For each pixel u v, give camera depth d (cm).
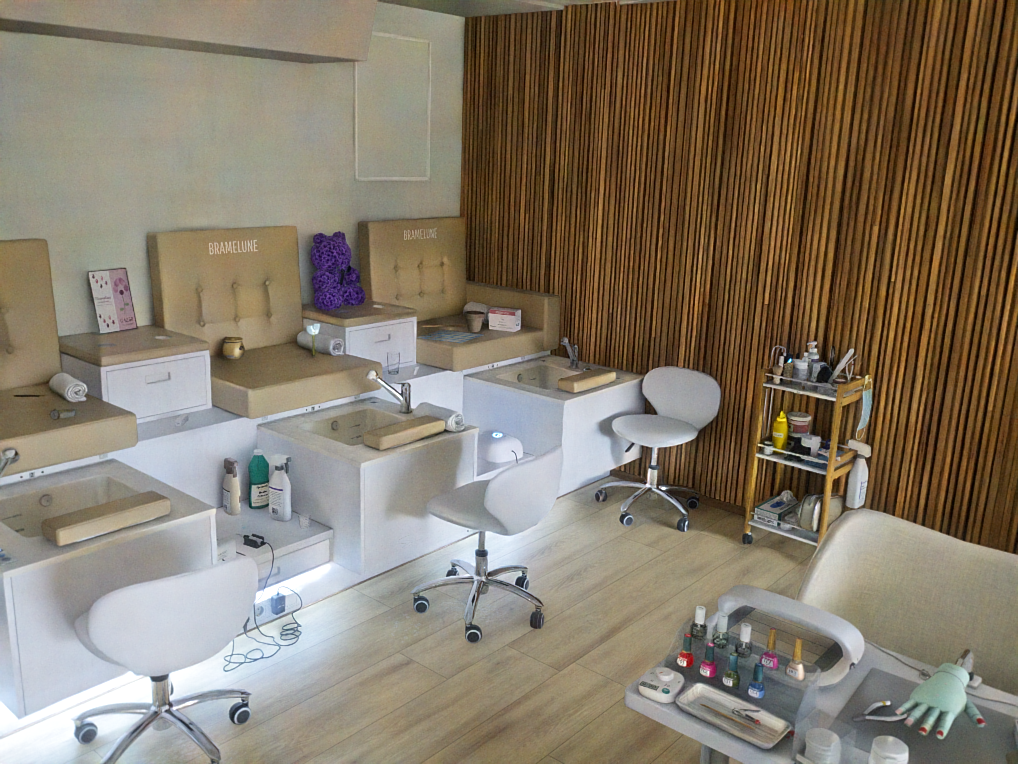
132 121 386.3
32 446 306.6
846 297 413.9
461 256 536.4
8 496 298.4
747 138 430.0
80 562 264.5
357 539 349.7
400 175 513.5
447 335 482.6
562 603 369.0
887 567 235.2
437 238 519.8
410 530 368.8
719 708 172.7
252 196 436.9
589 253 499.4
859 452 408.8
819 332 422.9
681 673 184.3
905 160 388.1
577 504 471.4
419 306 515.5
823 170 409.3
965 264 380.9
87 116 371.9
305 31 390.2
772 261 432.5
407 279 506.0
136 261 399.1
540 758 275.3
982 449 386.0
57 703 288.2
